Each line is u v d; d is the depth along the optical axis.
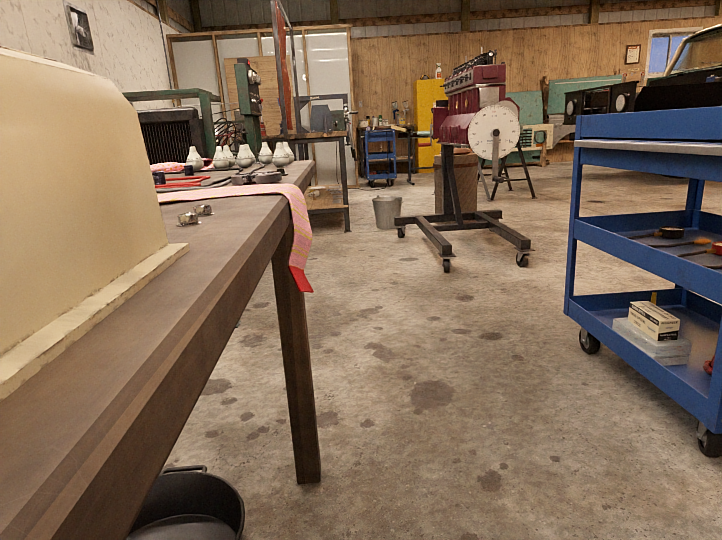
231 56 6.854
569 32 8.829
